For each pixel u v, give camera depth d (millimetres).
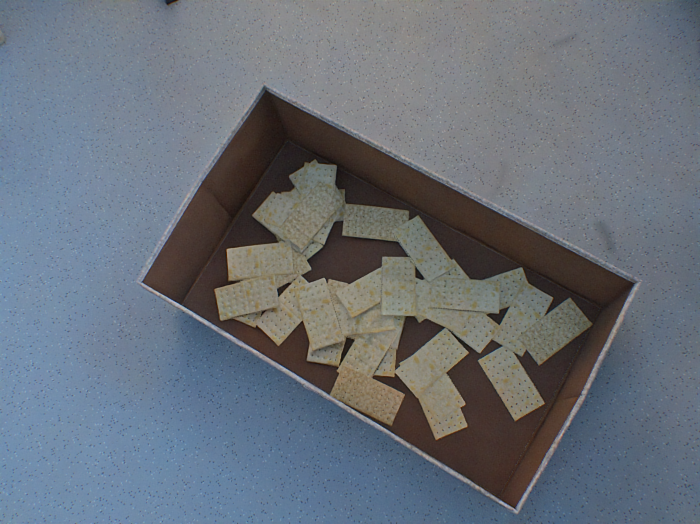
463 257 1111
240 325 1117
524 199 1127
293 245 1116
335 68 1206
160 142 1203
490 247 1110
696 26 1168
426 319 1094
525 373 1060
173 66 1233
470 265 1107
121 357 1125
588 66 1168
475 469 1039
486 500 1031
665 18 1176
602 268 931
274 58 1220
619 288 965
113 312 1143
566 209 1118
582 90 1160
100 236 1174
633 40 1172
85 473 1089
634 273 1086
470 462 1042
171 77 1229
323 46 1217
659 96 1146
